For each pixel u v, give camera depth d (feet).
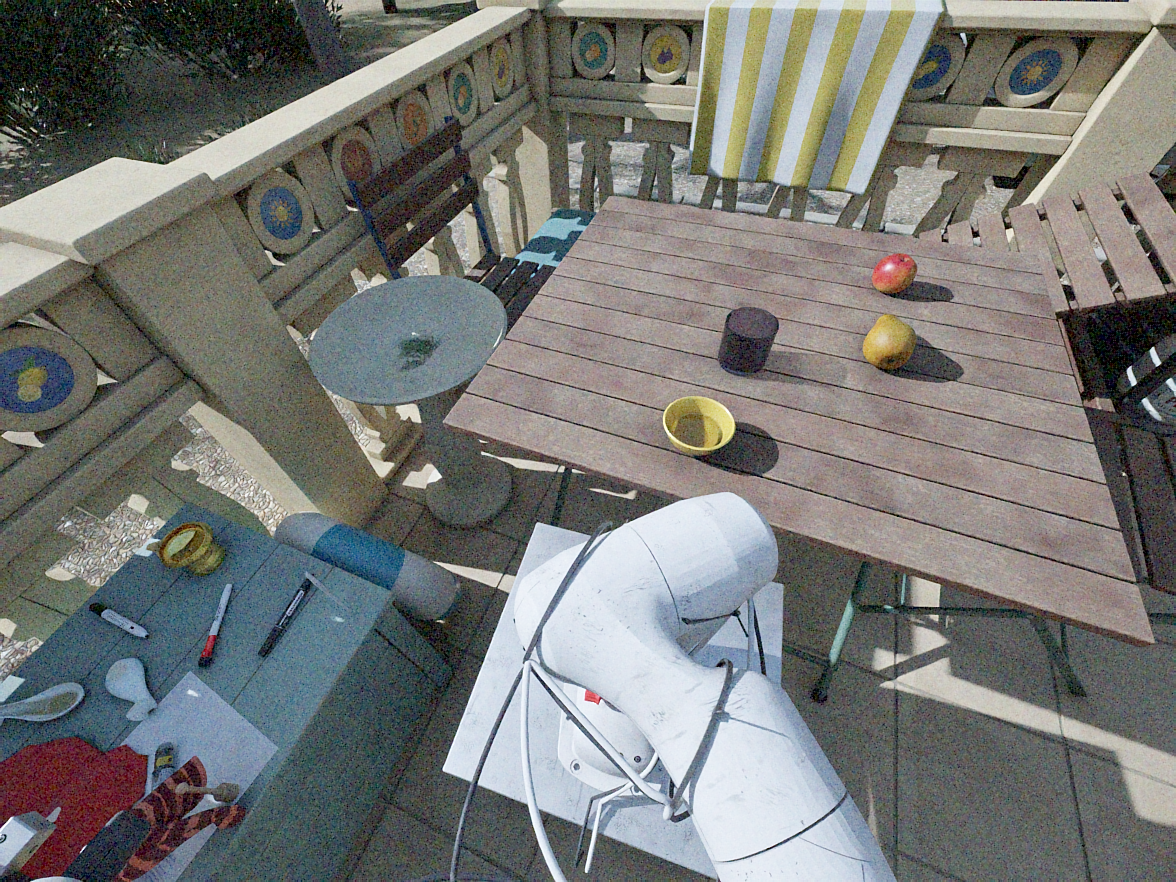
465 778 2.102
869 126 4.968
